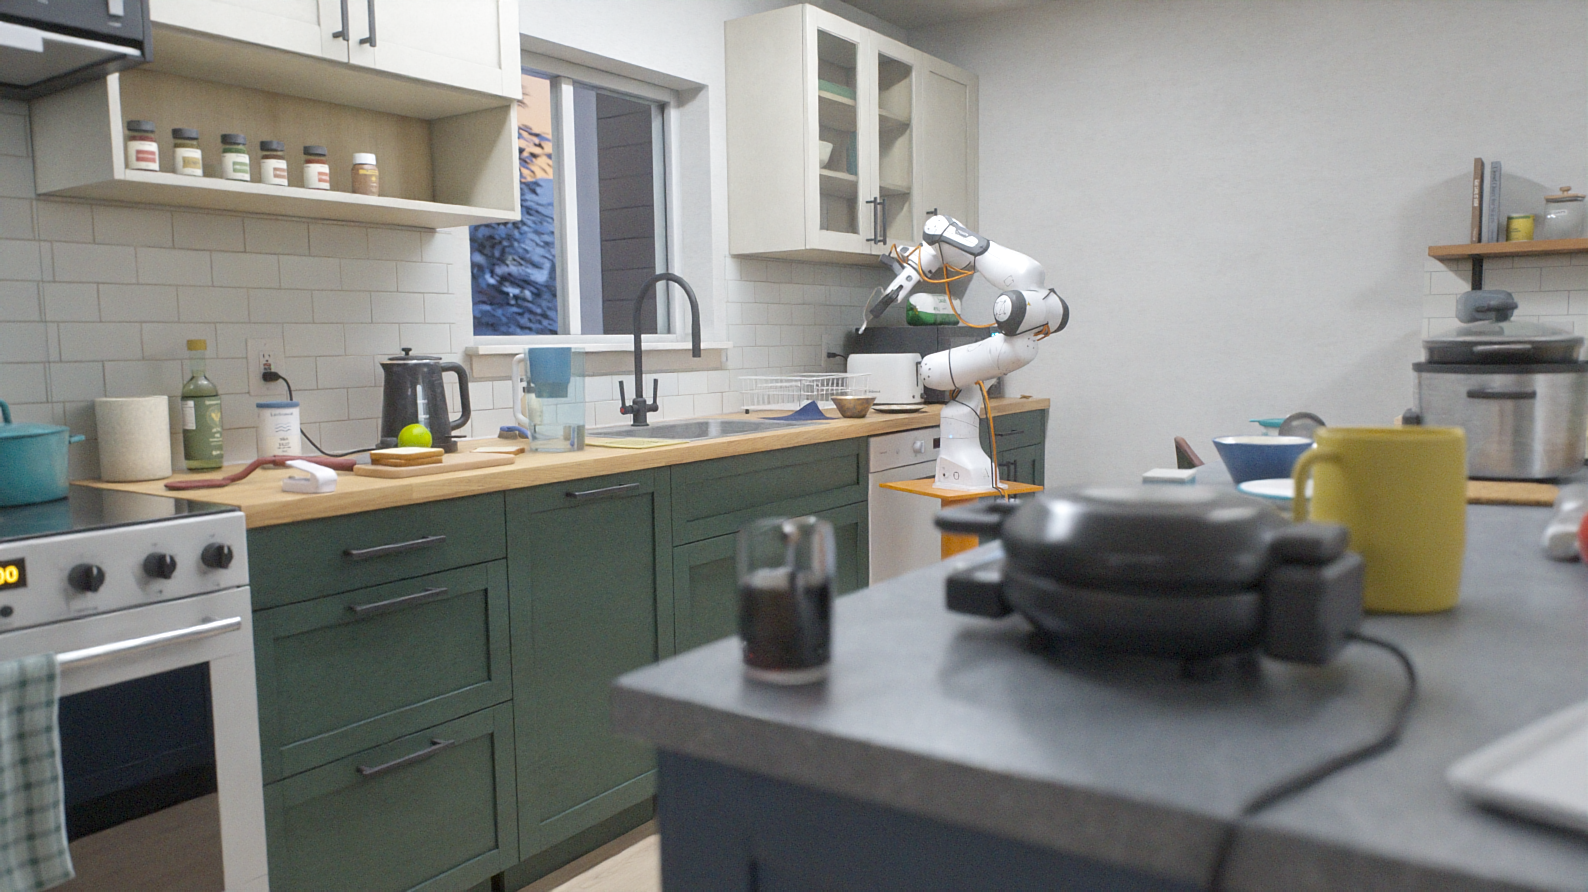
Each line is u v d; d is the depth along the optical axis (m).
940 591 1.067
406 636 2.067
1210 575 0.752
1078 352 4.396
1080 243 4.353
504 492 2.234
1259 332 4.009
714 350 3.722
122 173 1.914
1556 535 1.160
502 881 2.372
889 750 0.670
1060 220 4.390
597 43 3.241
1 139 2.027
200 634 1.637
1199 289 4.114
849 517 3.307
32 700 1.458
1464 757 0.632
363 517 1.973
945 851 0.670
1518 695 0.738
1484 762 0.591
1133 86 4.185
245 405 2.421
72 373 2.139
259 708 1.830
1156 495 0.837
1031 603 0.816
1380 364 3.799
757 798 0.750
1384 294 3.773
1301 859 0.541
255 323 2.431
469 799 2.203
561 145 3.340
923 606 1.009
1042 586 0.805
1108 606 0.770
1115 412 4.333
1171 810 0.575
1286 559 0.773
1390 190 3.736
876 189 3.913
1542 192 3.500
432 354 2.811
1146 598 0.759
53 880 1.485
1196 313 4.128
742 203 3.729
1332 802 0.575
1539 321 3.525
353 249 2.617
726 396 3.792
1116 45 4.207
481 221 2.654
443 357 2.838
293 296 2.500
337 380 2.598
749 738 0.731
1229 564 0.752
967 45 4.547
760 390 3.868
